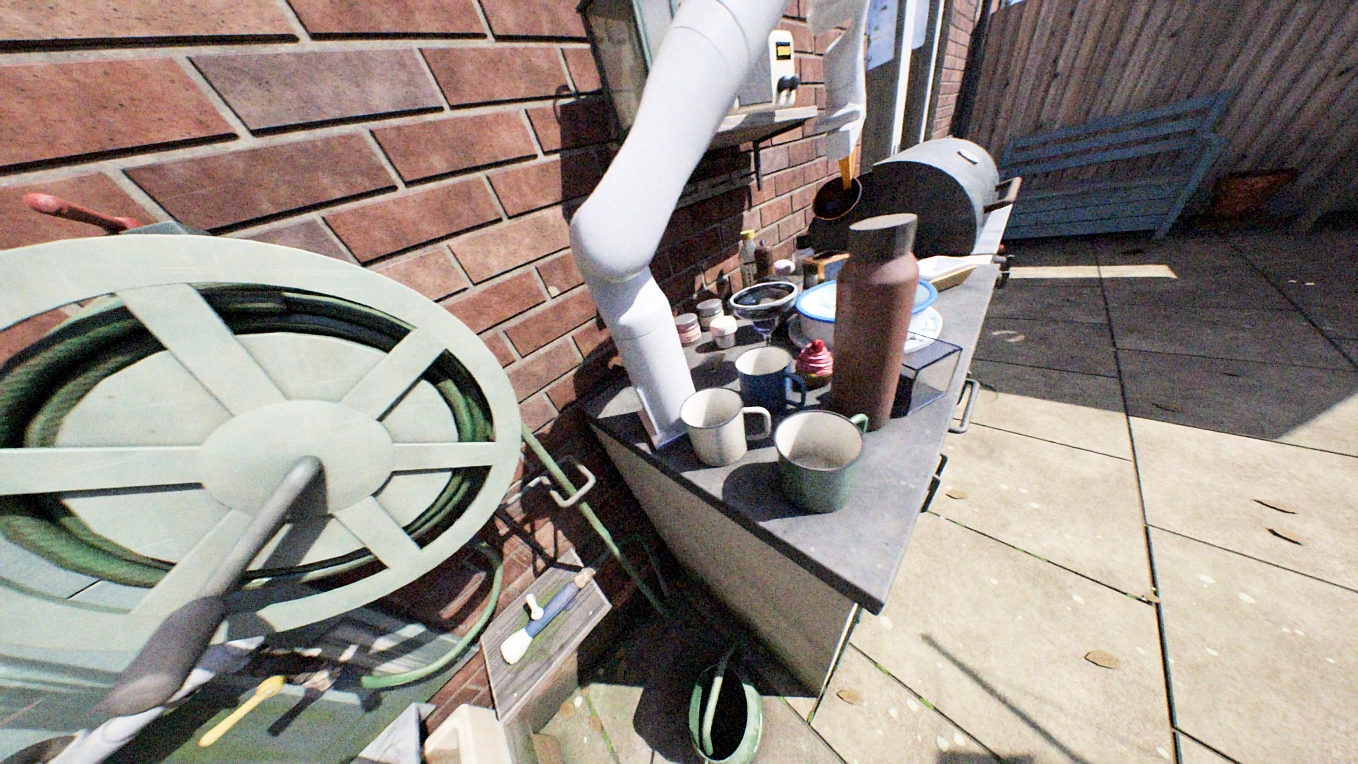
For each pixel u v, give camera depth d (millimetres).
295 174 309
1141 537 799
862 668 777
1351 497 717
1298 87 1547
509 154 442
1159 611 682
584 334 621
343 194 338
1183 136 1887
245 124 278
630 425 530
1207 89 1738
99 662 288
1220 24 1600
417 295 264
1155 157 2010
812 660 524
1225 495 809
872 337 287
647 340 365
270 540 241
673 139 266
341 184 335
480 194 432
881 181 726
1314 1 1403
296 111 297
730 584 632
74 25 209
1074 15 1904
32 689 263
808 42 850
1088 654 667
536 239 506
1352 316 1105
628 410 572
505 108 424
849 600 268
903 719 683
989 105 2406
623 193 269
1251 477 820
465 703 658
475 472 364
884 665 769
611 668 947
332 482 253
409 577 323
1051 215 2239
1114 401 1144
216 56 255
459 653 594
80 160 228
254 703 328
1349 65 1428
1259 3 1497
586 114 499
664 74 249
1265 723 522
